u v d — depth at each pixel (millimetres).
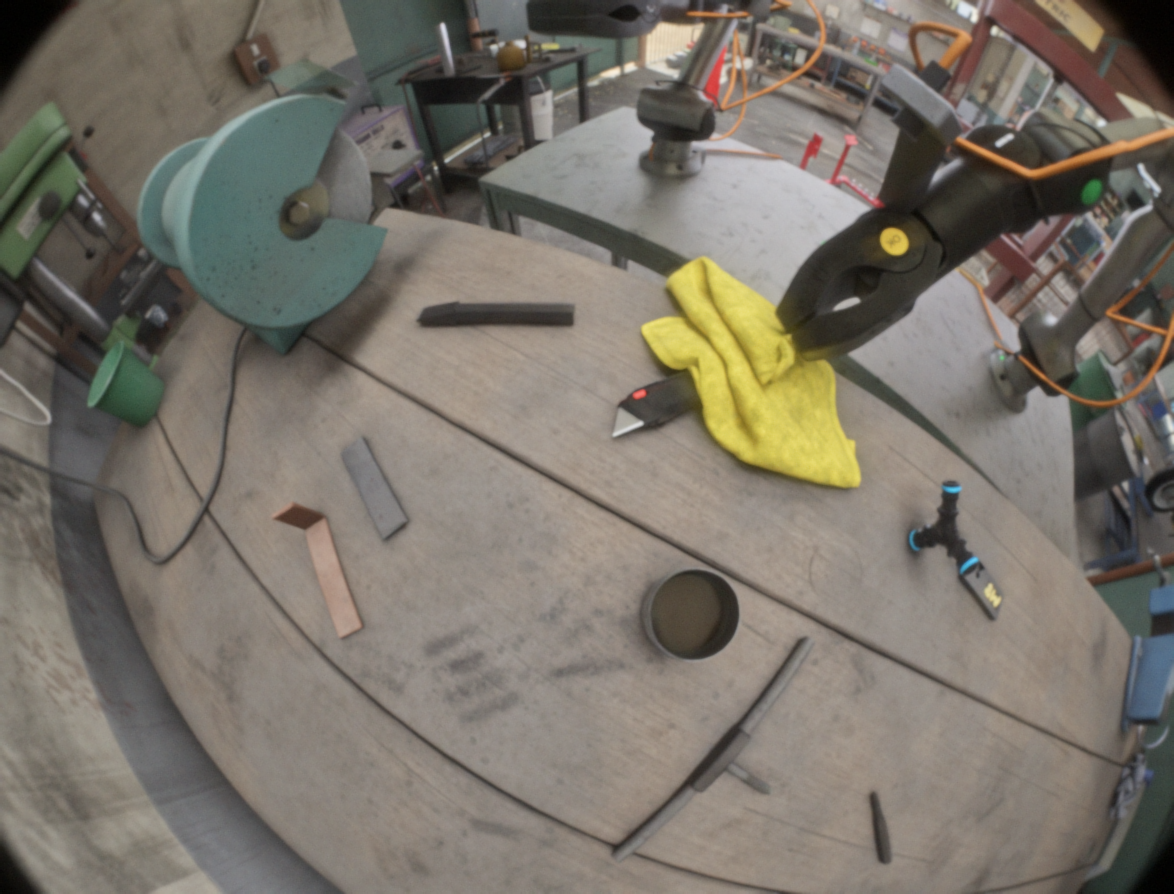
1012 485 317
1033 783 136
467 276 360
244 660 234
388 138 1141
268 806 185
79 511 259
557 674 238
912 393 363
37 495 171
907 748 195
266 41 517
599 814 201
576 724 226
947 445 351
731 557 261
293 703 225
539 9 173
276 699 224
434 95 1146
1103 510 990
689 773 209
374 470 285
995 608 218
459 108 1679
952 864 128
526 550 267
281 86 756
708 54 348
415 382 318
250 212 155
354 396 316
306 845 175
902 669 220
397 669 239
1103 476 686
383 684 234
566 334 328
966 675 208
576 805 204
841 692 221
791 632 240
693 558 264
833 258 195
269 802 187
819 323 214
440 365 322
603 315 335
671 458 287
